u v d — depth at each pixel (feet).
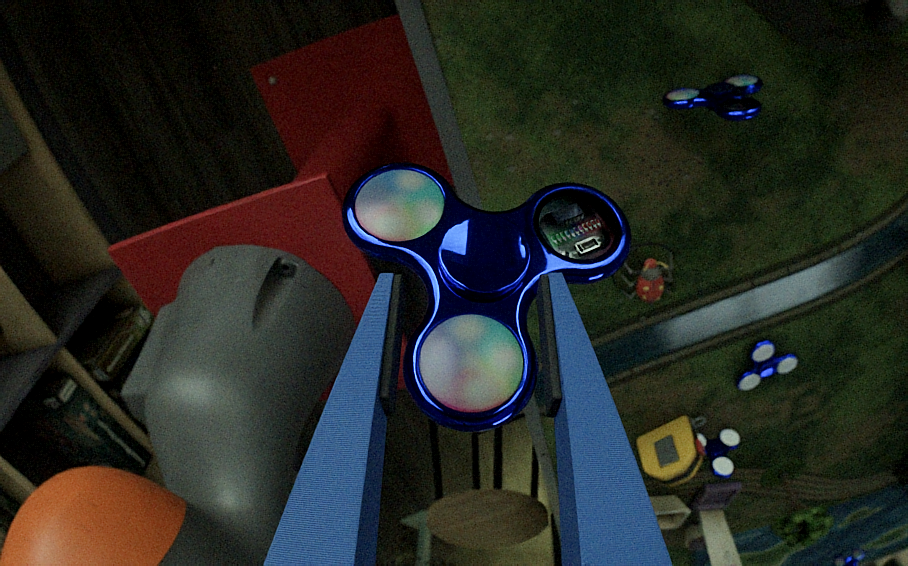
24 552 0.816
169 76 3.886
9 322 3.591
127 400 1.707
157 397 1.437
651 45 1.029
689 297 1.466
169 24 3.600
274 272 1.843
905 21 0.779
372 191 0.430
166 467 1.451
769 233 1.309
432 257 0.403
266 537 1.325
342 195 2.678
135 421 4.725
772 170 1.190
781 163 1.175
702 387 1.719
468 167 1.243
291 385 1.637
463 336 0.372
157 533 1.016
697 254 1.369
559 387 0.313
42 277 4.725
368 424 0.294
